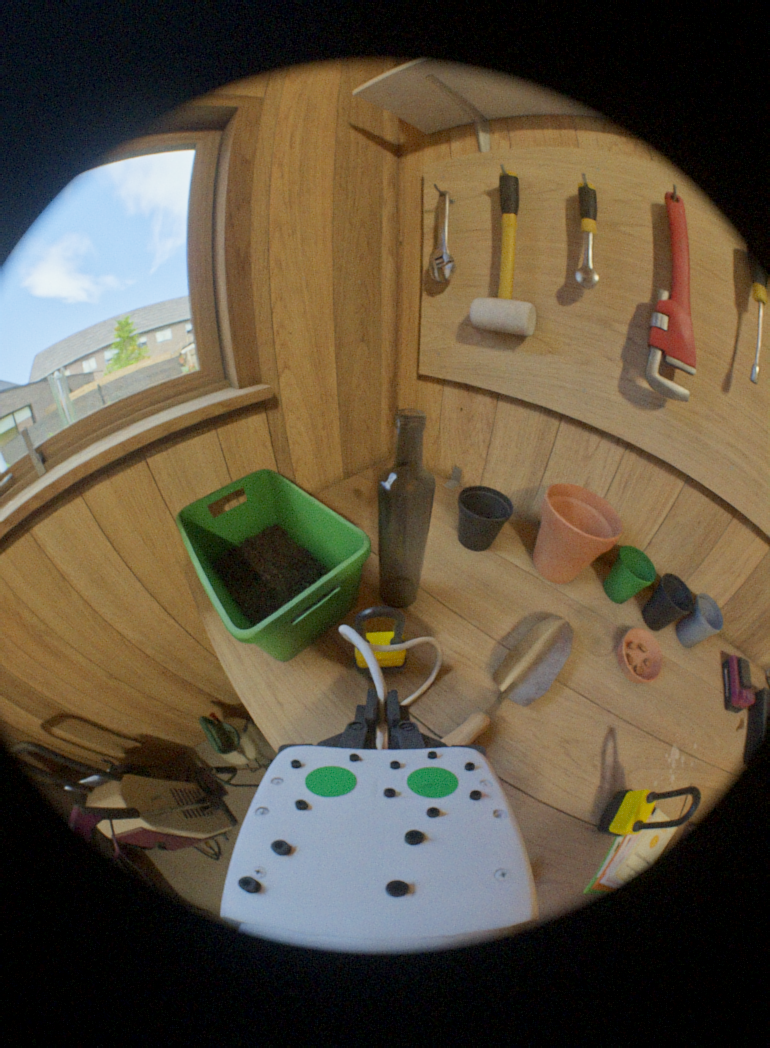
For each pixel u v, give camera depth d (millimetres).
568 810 111
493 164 169
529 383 390
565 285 255
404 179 296
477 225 280
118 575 324
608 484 375
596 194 105
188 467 377
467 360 454
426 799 55
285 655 280
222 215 195
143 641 395
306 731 227
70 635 240
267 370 407
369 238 377
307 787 60
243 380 382
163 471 344
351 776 69
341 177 246
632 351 234
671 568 306
